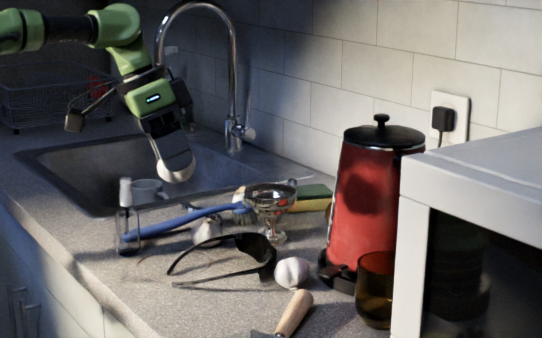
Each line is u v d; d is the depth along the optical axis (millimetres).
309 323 994
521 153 791
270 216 1229
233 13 1839
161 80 925
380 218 1045
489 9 1208
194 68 2041
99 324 1265
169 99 928
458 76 1286
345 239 1075
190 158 956
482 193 701
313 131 1649
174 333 965
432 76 1336
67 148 1810
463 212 724
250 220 1327
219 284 1106
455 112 1291
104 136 1927
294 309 980
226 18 1699
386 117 1079
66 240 1259
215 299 1059
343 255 1080
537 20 1135
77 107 2151
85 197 1463
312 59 1612
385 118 1079
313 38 1598
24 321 1540
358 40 1483
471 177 715
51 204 1429
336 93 1564
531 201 656
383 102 1452
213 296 1068
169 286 1097
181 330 973
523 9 1153
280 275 1074
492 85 1228
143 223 1340
